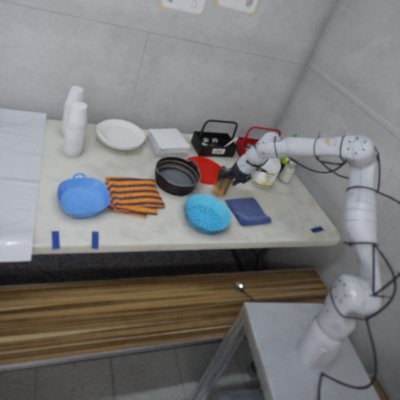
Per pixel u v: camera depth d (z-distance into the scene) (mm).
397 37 1618
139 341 1280
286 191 1826
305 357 1070
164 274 2071
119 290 1423
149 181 1544
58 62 1760
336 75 1937
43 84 1797
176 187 1507
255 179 1773
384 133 1624
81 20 1685
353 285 949
